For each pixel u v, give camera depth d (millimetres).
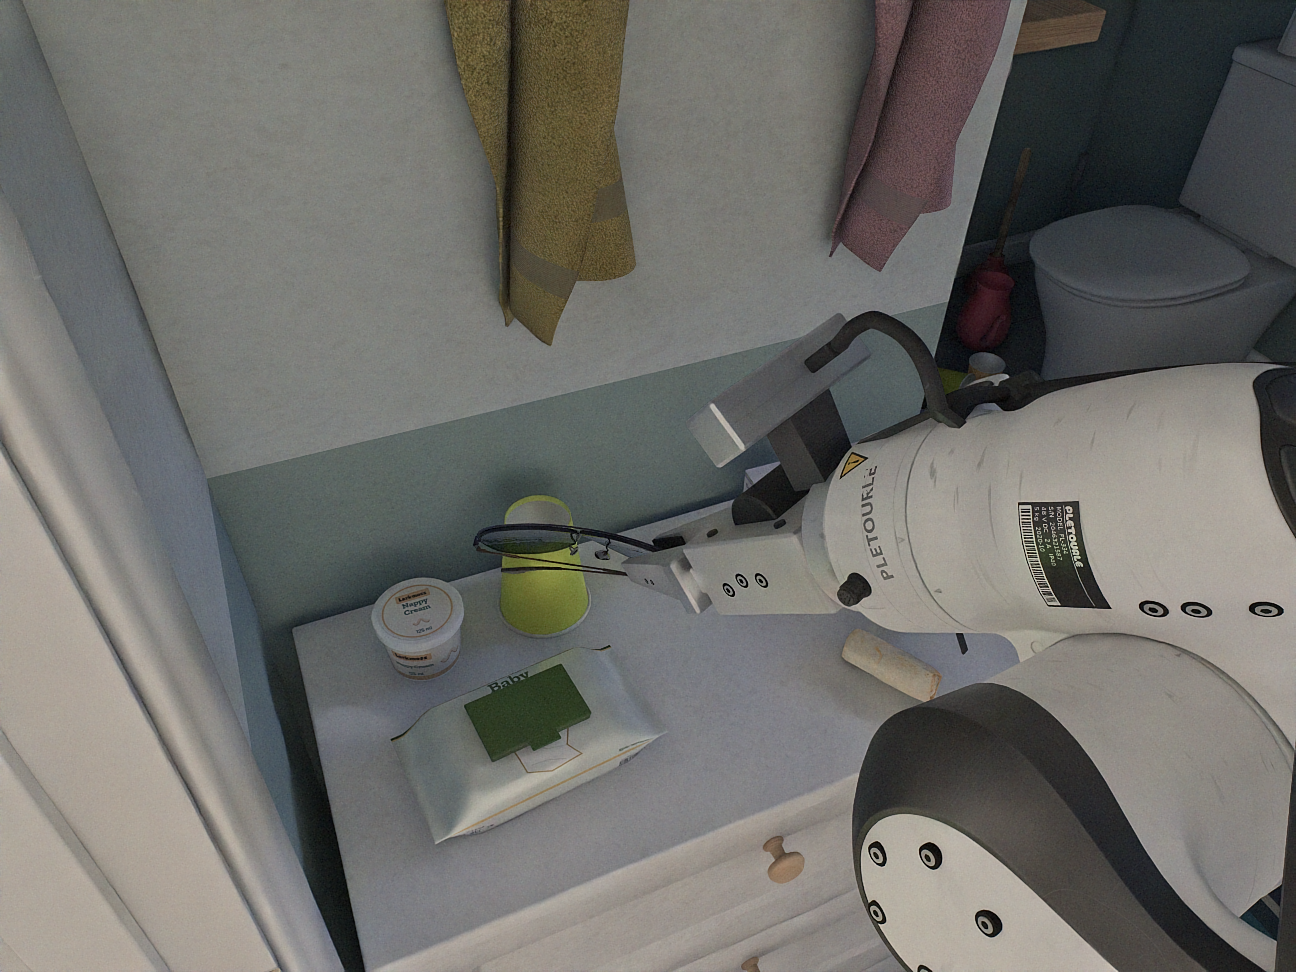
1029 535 330
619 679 862
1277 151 2240
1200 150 2410
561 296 754
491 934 748
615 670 871
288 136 681
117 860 411
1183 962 247
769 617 960
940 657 929
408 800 810
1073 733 290
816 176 878
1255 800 298
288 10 634
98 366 474
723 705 884
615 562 1009
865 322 403
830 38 800
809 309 975
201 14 617
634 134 782
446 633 858
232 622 720
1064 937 262
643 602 970
